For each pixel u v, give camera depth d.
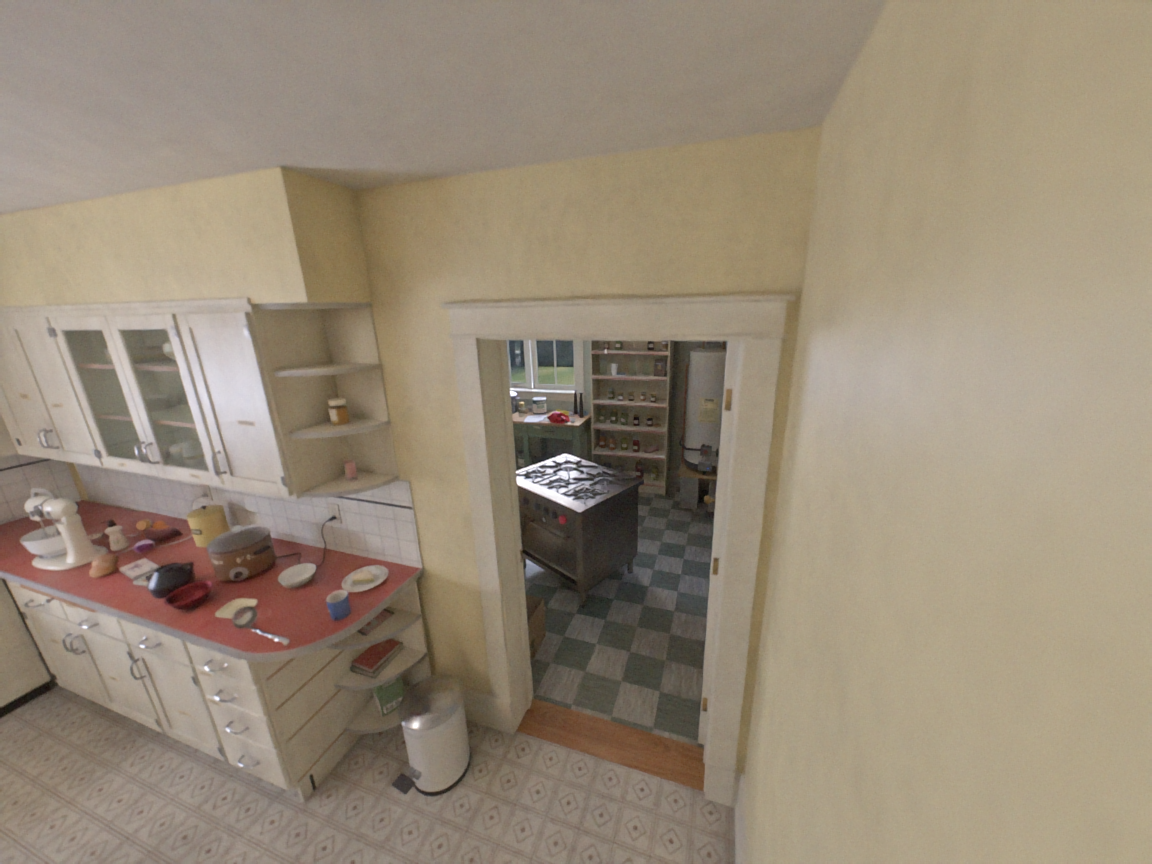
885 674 0.485
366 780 1.959
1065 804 0.239
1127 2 0.236
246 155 1.238
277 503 2.266
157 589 1.843
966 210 0.386
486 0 0.639
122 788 1.946
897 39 0.597
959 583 0.355
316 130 1.079
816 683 0.773
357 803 1.868
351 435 1.950
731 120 1.069
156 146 1.160
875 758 0.495
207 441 1.802
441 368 1.701
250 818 1.820
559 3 0.649
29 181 1.432
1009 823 0.279
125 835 1.769
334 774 1.987
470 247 1.517
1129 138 0.229
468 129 1.091
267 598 1.855
